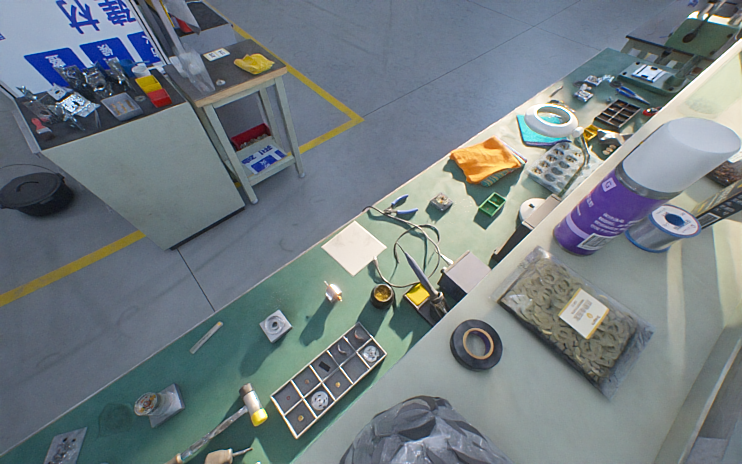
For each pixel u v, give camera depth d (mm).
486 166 1107
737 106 650
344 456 281
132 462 645
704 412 321
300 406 698
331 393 714
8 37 1235
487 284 423
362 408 337
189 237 1841
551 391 349
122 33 1407
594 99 1398
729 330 385
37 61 1312
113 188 1357
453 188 1084
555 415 336
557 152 1183
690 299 415
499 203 1045
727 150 288
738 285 428
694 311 406
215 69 1468
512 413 336
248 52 1563
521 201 1055
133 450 656
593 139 1243
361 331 797
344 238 960
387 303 806
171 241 1753
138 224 1547
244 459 646
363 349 771
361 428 326
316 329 801
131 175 1369
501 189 1085
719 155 287
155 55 1527
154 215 1573
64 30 1302
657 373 363
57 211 1963
